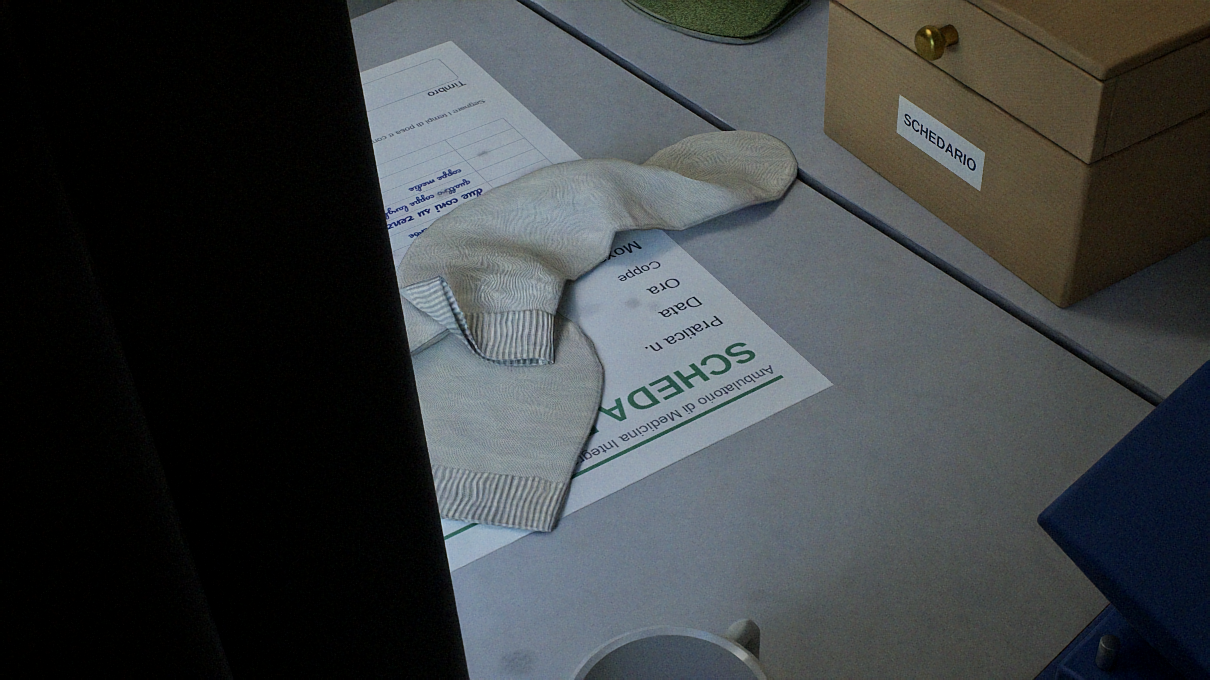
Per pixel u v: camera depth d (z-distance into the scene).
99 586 0.188
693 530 0.537
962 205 0.638
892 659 0.494
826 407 0.578
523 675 0.496
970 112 0.611
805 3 0.783
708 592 0.517
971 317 0.610
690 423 0.575
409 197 0.686
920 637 0.499
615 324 0.617
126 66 0.195
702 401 0.583
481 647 0.505
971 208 0.634
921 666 0.491
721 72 0.747
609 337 0.612
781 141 0.700
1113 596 0.436
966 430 0.565
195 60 0.201
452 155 0.708
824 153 0.694
